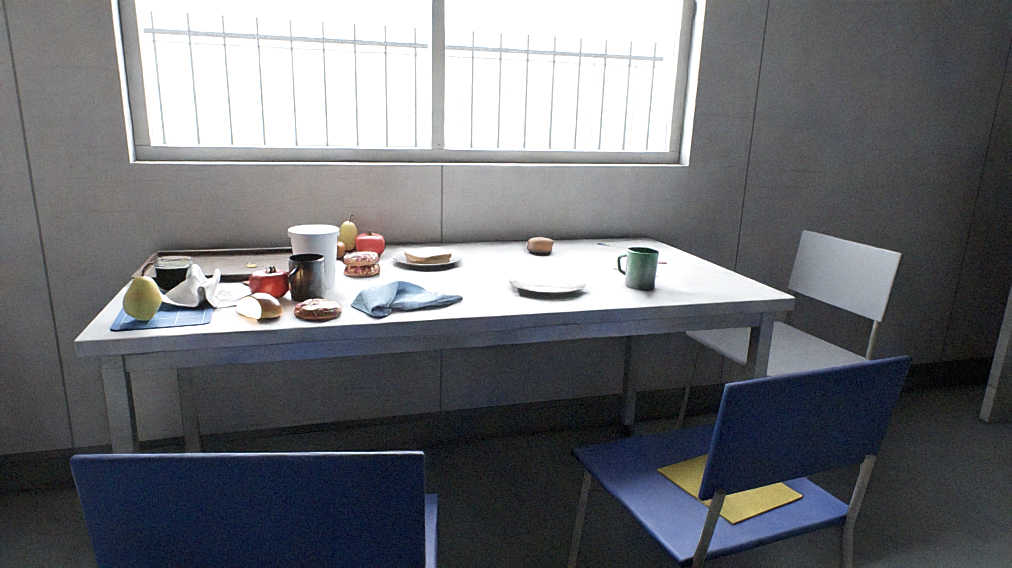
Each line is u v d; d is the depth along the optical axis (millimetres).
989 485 2266
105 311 1405
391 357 2280
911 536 1977
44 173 1849
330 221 2101
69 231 1904
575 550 1550
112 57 1821
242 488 782
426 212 2180
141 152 1964
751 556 1865
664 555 1858
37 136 1821
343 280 1702
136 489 772
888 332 2891
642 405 2626
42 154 1836
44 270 1913
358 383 2271
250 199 2018
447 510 2029
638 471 1411
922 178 2719
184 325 1330
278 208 2047
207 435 2173
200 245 2012
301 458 773
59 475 2074
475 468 2267
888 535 1978
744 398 1028
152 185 1933
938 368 3034
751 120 2427
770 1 2323
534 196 2270
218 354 1354
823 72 2458
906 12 2489
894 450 2481
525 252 2089
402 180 2131
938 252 2850
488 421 2451
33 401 1997
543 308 1524
